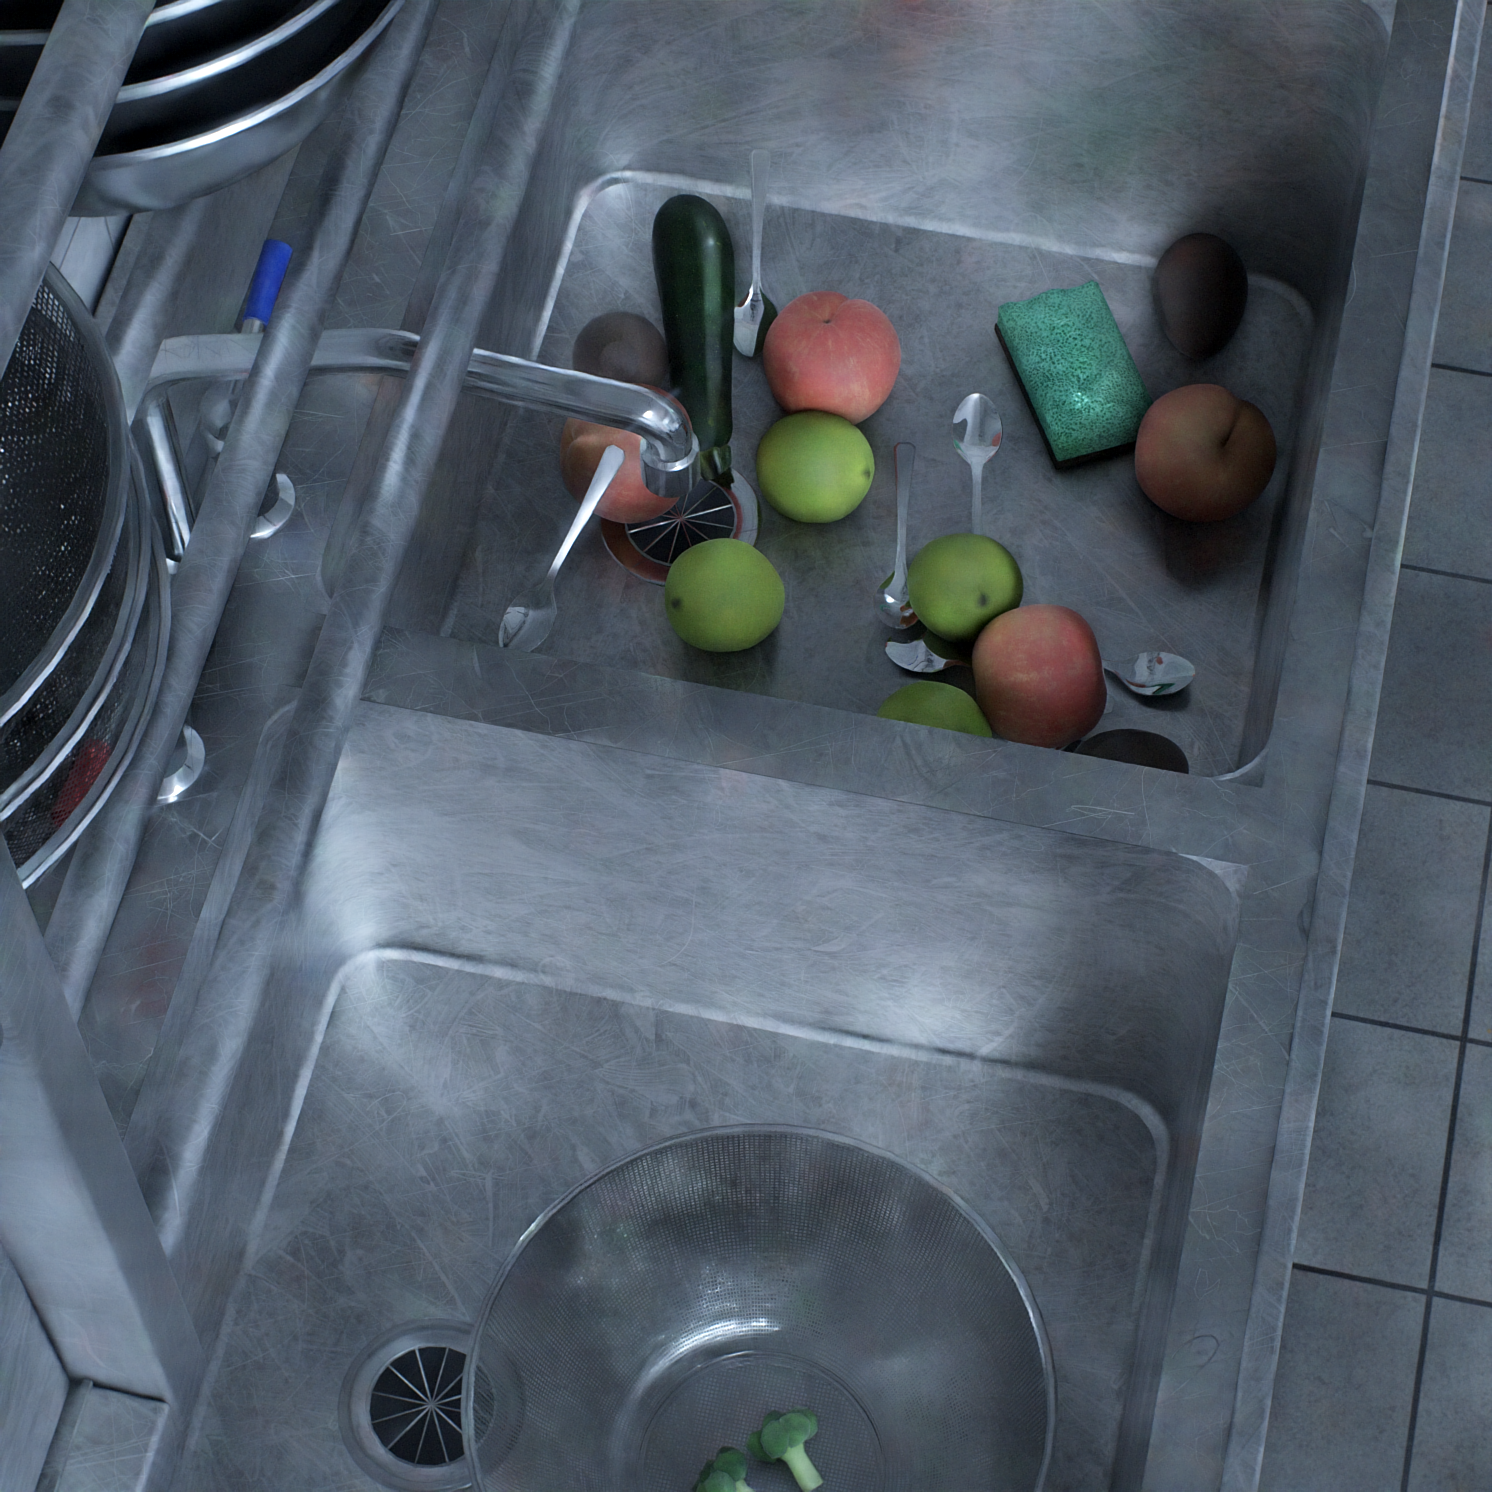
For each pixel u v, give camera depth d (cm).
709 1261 187.4
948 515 216.5
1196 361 222.4
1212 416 210.1
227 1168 186.1
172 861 175.0
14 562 102.9
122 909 173.6
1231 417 210.3
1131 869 177.0
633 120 226.3
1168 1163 193.8
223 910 177.4
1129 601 213.2
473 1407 187.5
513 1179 194.2
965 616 206.7
